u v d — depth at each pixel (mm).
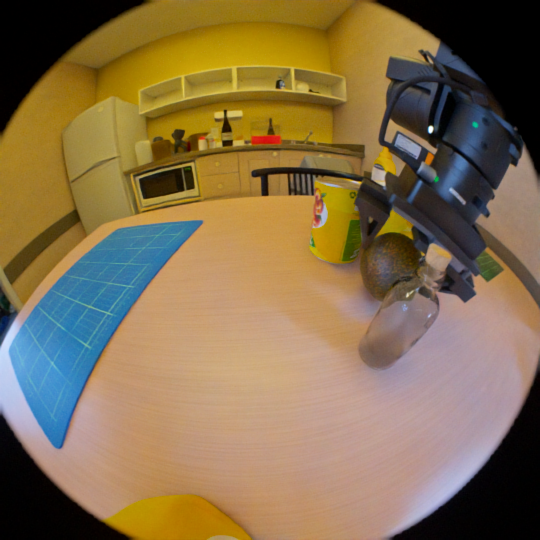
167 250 271
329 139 1484
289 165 1159
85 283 209
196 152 1015
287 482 56
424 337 124
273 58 883
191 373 121
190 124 1299
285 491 51
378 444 65
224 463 68
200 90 1068
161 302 183
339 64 777
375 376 108
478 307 129
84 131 625
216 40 665
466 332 110
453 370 86
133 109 870
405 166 101
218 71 826
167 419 89
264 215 376
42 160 466
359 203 127
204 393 109
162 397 102
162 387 109
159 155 1038
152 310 173
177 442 76
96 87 623
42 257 697
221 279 212
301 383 114
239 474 62
